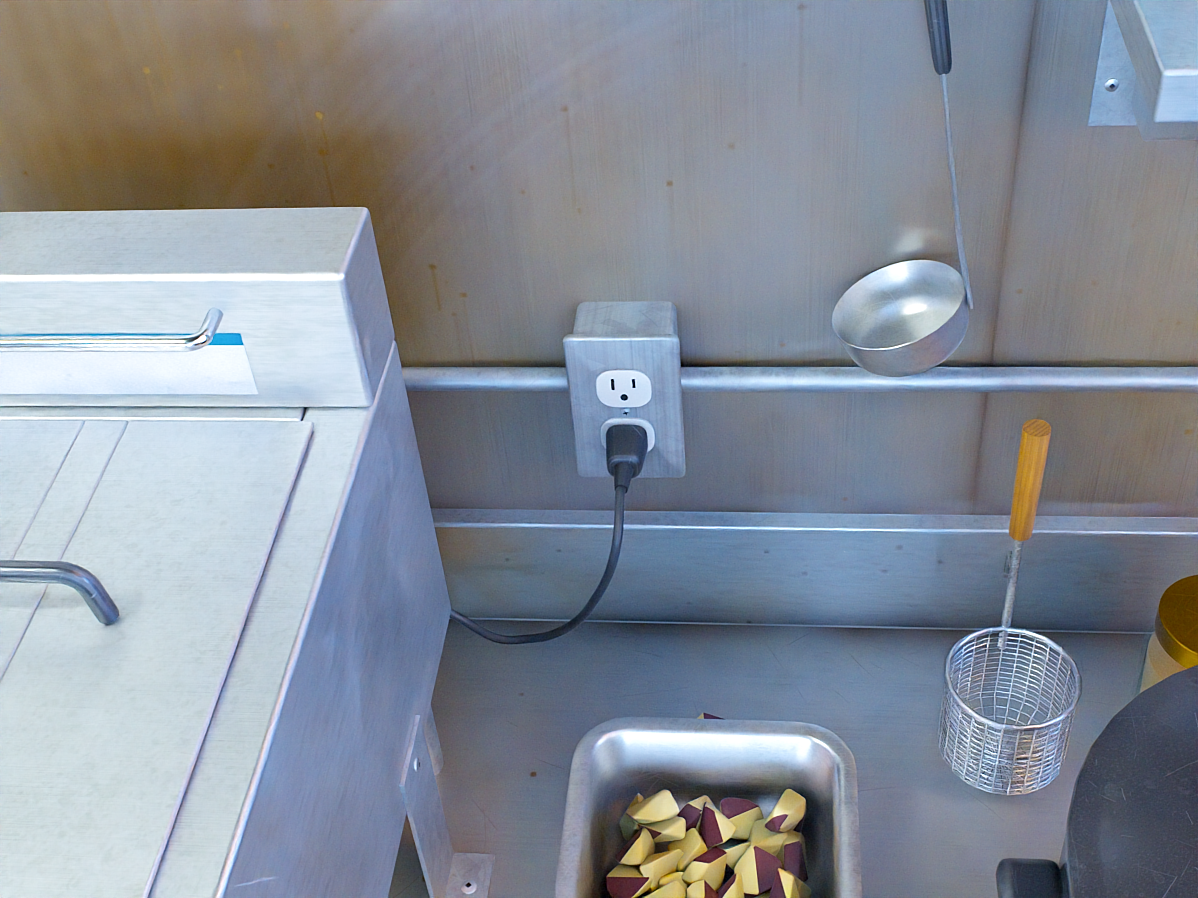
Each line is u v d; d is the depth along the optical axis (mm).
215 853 587
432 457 1039
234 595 685
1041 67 801
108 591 693
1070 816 669
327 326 749
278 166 891
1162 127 742
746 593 1078
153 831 592
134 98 870
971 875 932
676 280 918
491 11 811
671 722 958
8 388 799
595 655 1090
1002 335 921
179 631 671
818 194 867
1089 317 905
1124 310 900
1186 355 917
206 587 690
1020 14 782
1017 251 879
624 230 897
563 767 1018
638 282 922
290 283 733
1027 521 897
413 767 862
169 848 591
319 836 695
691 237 896
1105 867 643
